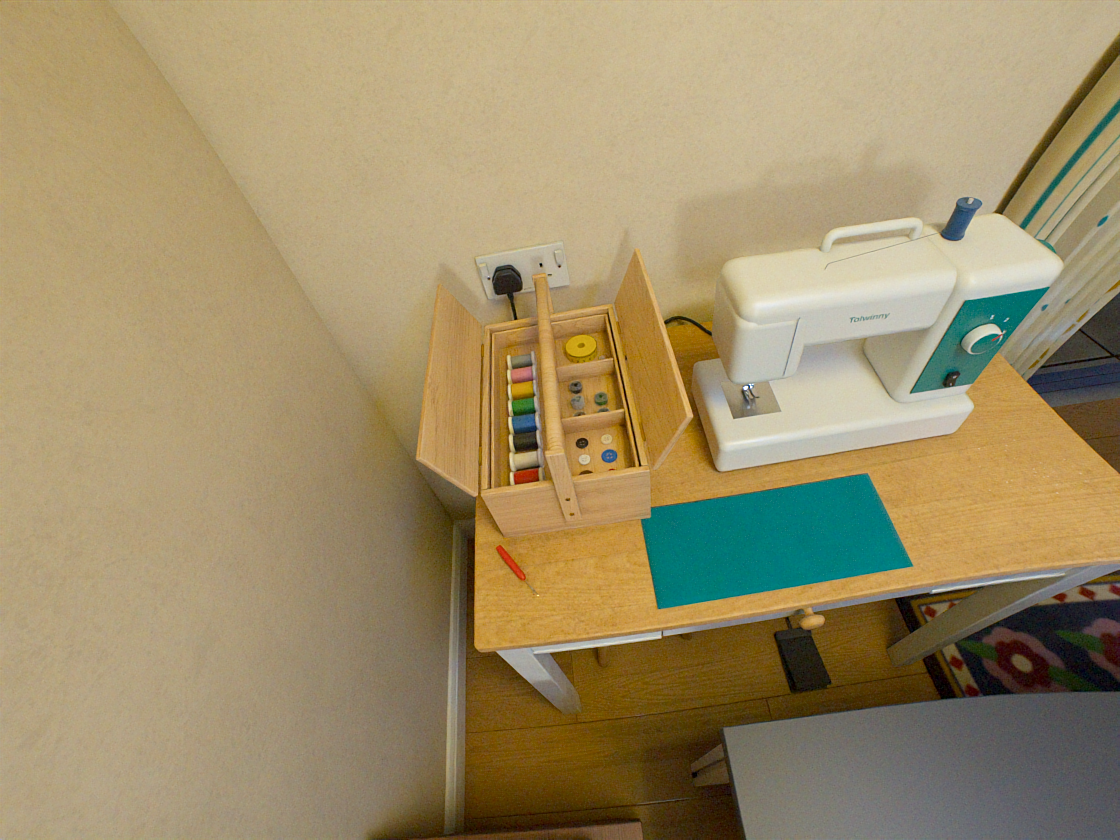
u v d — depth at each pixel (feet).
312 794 2.115
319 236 2.515
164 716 1.503
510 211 2.514
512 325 2.693
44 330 1.338
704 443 2.554
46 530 1.268
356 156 2.218
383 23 1.831
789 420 2.263
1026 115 2.286
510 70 1.997
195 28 1.804
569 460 2.294
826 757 1.683
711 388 2.439
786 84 2.102
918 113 2.232
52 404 1.327
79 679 1.294
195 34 1.817
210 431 1.903
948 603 4.028
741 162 2.378
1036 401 2.391
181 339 1.812
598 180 2.416
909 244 1.821
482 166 2.316
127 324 1.587
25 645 1.198
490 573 2.306
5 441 1.216
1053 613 3.868
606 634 2.067
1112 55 2.151
